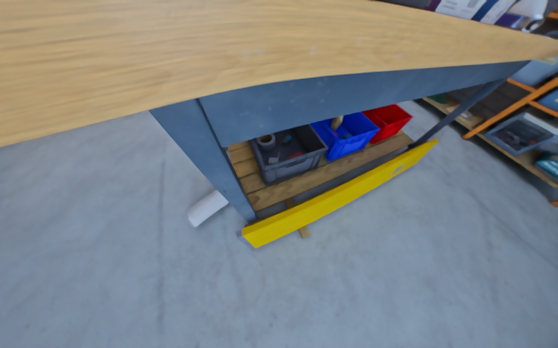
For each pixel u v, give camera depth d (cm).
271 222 48.0
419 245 68.9
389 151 82.3
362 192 75.8
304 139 74.0
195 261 61.1
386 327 50.5
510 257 65.8
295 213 50.1
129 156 91.6
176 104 9.9
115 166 86.4
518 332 48.7
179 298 52.9
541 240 71.4
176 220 70.6
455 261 64.6
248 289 56.7
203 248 64.5
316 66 8.3
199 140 13.6
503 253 66.9
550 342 46.7
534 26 23.9
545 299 55.1
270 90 13.0
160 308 50.4
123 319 47.3
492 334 48.6
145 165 88.2
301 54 7.3
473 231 73.7
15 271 51.5
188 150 14.0
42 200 70.2
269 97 13.6
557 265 63.6
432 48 10.8
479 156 111.9
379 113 95.8
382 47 8.9
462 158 108.8
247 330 49.0
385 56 9.6
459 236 71.9
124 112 5.9
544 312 52.3
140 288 53.4
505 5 16.9
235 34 5.5
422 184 91.2
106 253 59.1
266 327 49.9
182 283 55.9
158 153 94.3
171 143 100.0
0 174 77.4
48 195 72.1
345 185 57.4
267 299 55.1
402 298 56.0
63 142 96.0
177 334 46.7
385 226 74.3
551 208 84.7
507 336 48.1
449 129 132.1
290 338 48.3
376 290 57.8
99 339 43.5
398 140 88.7
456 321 51.2
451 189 90.0
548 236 72.9
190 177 85.3
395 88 21.0
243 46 6.0
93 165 85.8
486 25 11.0
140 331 46.0
